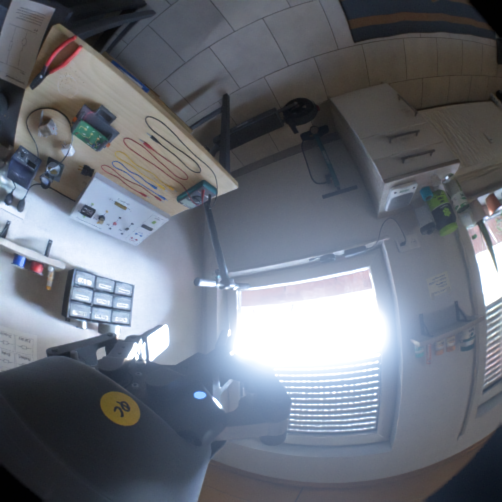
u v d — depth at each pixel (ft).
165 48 2.402
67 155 1.514
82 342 0.291
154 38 2.167
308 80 3.054
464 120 1.756
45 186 1.586
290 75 3.002
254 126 3.764
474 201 1.690
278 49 2.510
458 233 1.901
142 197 2.490
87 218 2.347
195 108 3.748
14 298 1.318
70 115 1.187
